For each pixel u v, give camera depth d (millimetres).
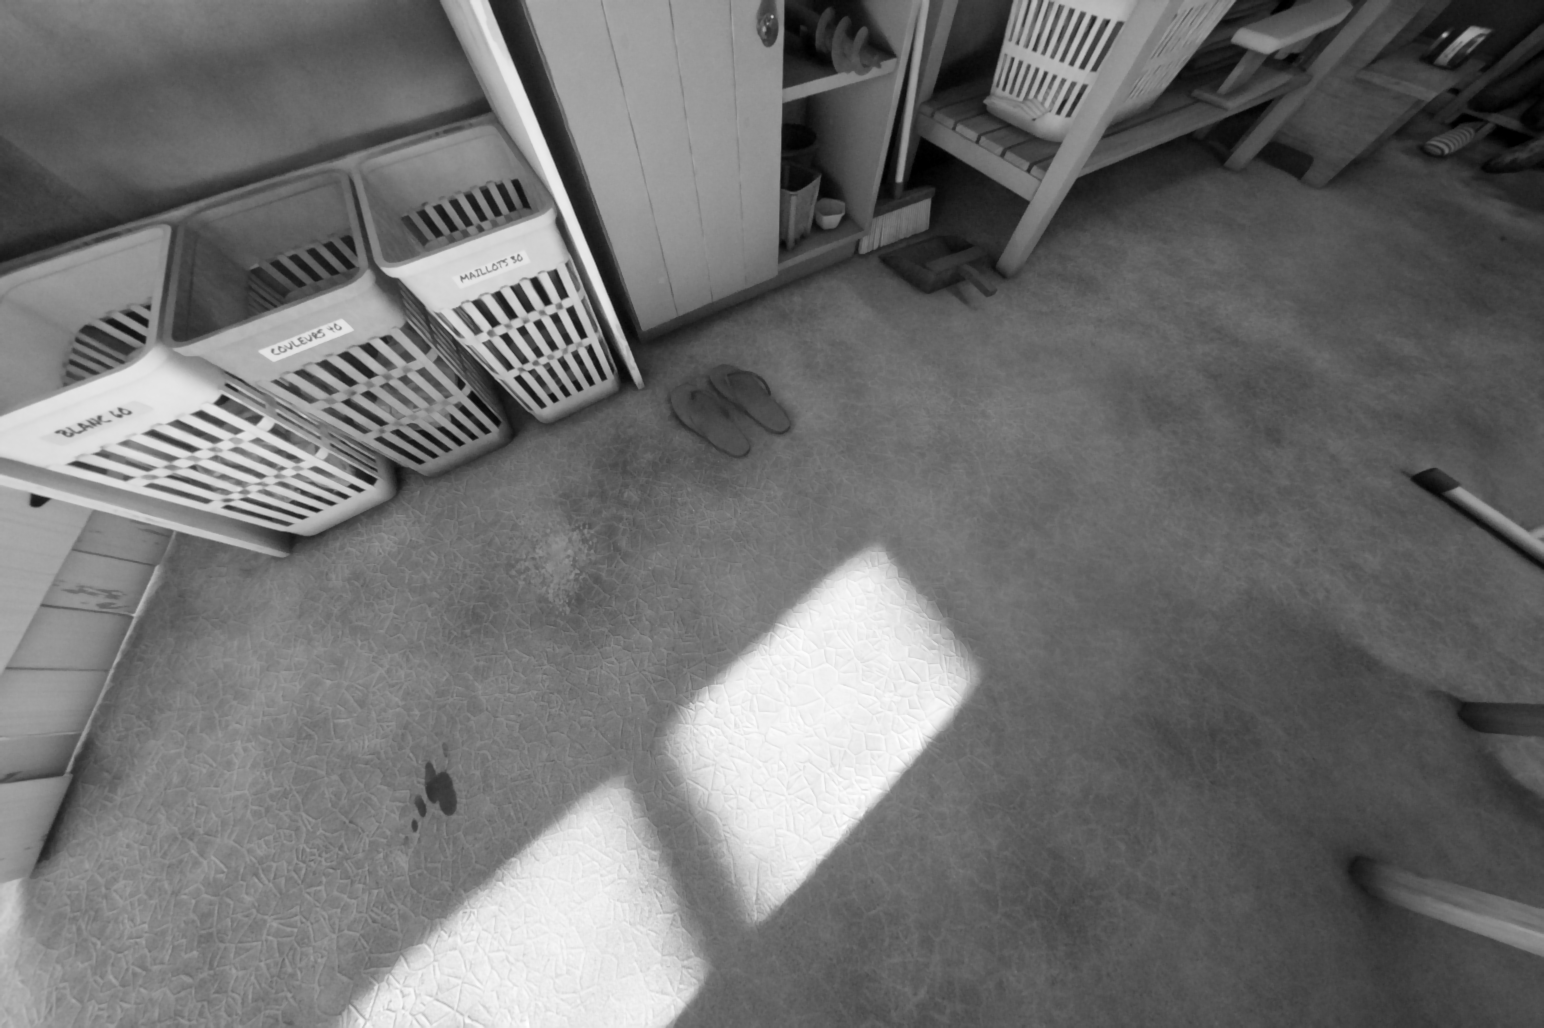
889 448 842
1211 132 1364
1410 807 555
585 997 499
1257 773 580
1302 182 1252
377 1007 496
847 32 669
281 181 626
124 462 572
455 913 537
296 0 520
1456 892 446
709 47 555
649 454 851
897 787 590
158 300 499
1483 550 715
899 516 777
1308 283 1041
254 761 620
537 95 617
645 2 488
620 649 685
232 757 623
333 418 626
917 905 531
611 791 597
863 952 512
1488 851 529
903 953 510
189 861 565
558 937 525
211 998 501
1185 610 686
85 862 565
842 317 1013
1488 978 476
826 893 539
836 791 590
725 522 780
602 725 636
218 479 605
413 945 523
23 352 527
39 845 563
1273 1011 472
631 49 516
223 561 771
